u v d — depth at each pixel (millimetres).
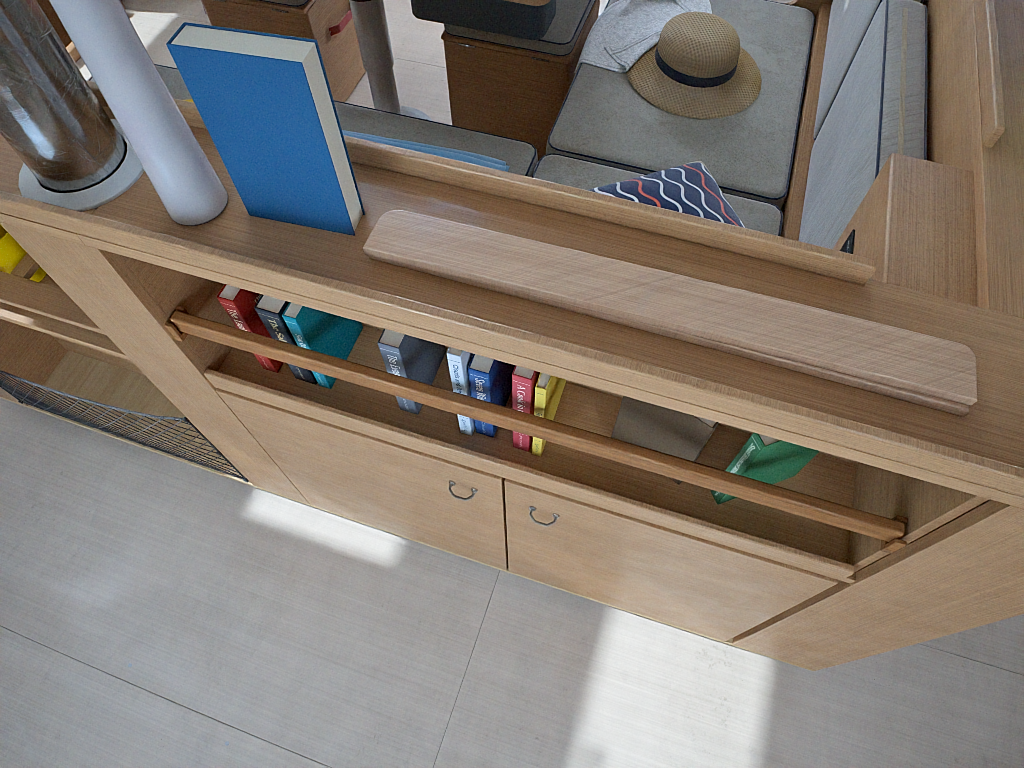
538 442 863
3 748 1261
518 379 738
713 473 725
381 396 950
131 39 531
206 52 516
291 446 1097
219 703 1302
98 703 1302
